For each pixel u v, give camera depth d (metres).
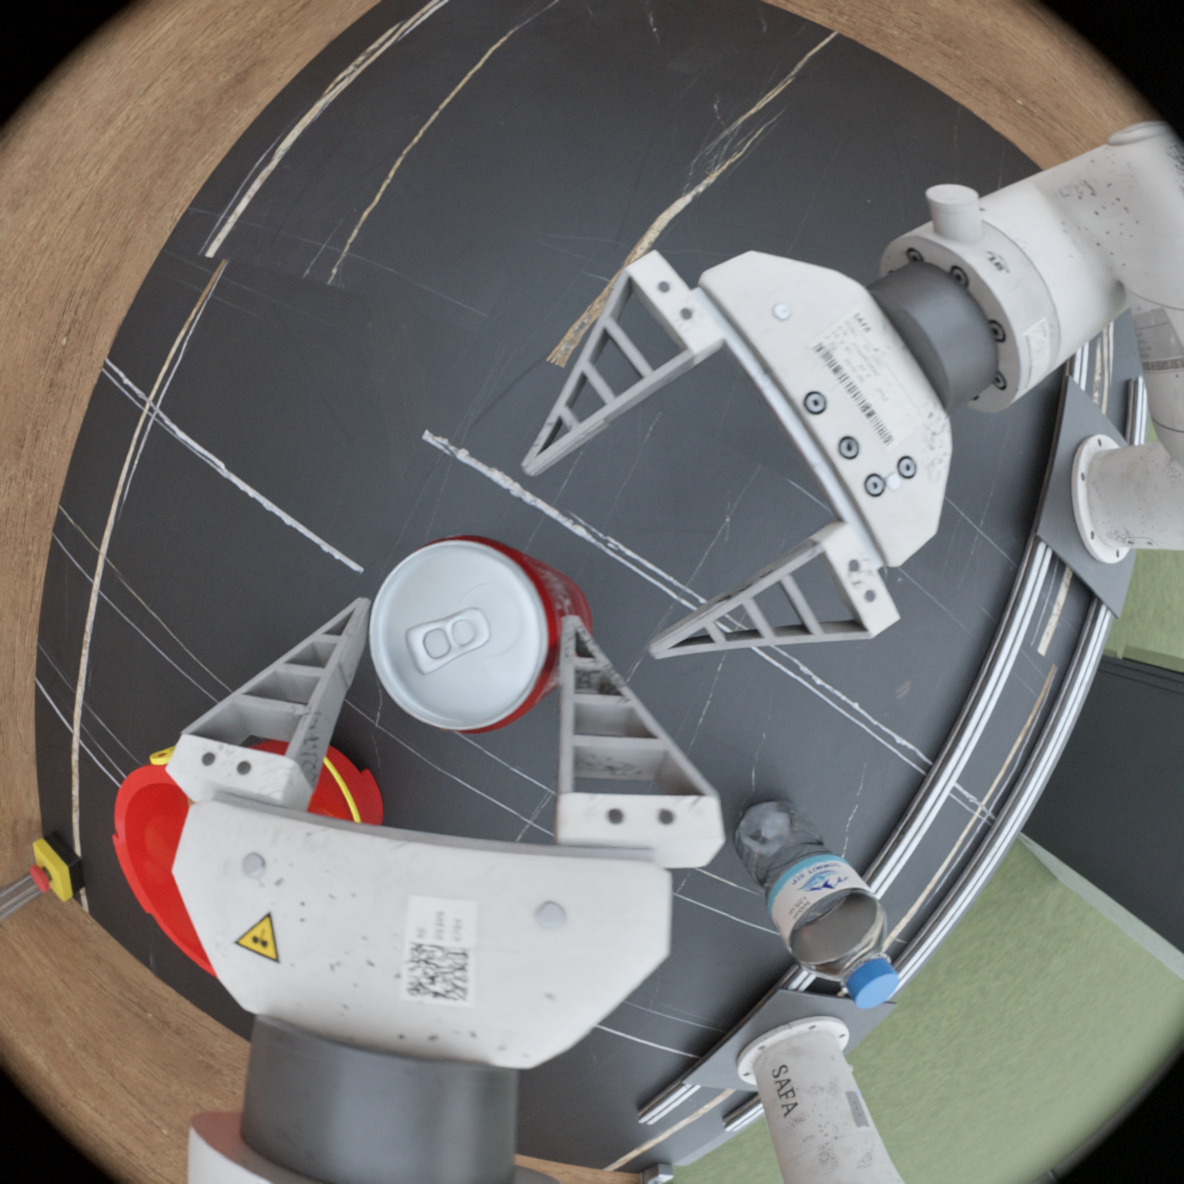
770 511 0.363
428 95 0.329
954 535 0.361
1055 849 0.875
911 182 0.328
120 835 0.224
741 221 0.341
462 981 0.080
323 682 0.139
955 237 0.113
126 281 0.326
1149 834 0.606
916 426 0.145
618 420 0.359
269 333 0.356
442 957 0.083
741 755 0.380
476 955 0.085
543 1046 0.072
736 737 0.379
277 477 0.367
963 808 0.383
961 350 0.126
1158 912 0.454
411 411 0.361
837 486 0.161
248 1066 0.054
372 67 0.323
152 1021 0.358
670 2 0.307
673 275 0.151
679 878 0.391
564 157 0.338
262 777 0.110
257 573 0.374
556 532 0.367
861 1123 0.237
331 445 0.364
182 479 0.368
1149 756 0.723
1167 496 0.217
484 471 0.364
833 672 0.373
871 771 0.380
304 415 0.362
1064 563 0.360
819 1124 0.250
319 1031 0.067
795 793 0.382
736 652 0.373
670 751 0.134
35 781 0.405
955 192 0.104
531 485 0.365
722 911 0.394
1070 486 0.327
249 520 0.370
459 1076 0.060
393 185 0.341
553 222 0.345
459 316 0.354
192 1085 0.307
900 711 0.375
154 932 0.422
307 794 0.124
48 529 0.368
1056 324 0.110
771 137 0.330
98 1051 0.245
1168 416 0.096
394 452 0.364
